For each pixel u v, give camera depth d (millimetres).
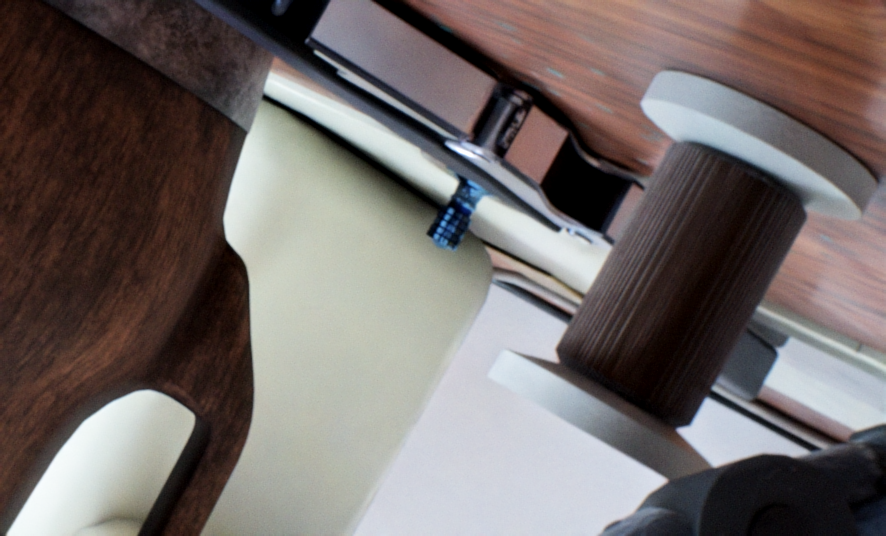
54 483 538
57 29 326
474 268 597
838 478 171
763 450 790
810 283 313
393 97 272
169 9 337
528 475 869
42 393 348
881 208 219
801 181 203
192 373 383
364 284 564
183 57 340
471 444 898
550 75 260
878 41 153
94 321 342
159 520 391
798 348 405
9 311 330
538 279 647
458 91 274
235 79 355
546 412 875
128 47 332
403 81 271
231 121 359
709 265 205
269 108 545
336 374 571
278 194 531
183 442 541
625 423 200
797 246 282
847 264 272
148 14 334
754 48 180
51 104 325
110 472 533
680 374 205
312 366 563
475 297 599
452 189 510
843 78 171
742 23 173
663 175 211
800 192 206
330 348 565
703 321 205
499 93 281
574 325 213
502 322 913
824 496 168
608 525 172
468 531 881
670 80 210
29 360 339
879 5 148
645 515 170
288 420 565
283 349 552
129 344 354
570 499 848
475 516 881
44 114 325
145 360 367
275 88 512
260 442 561
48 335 337
